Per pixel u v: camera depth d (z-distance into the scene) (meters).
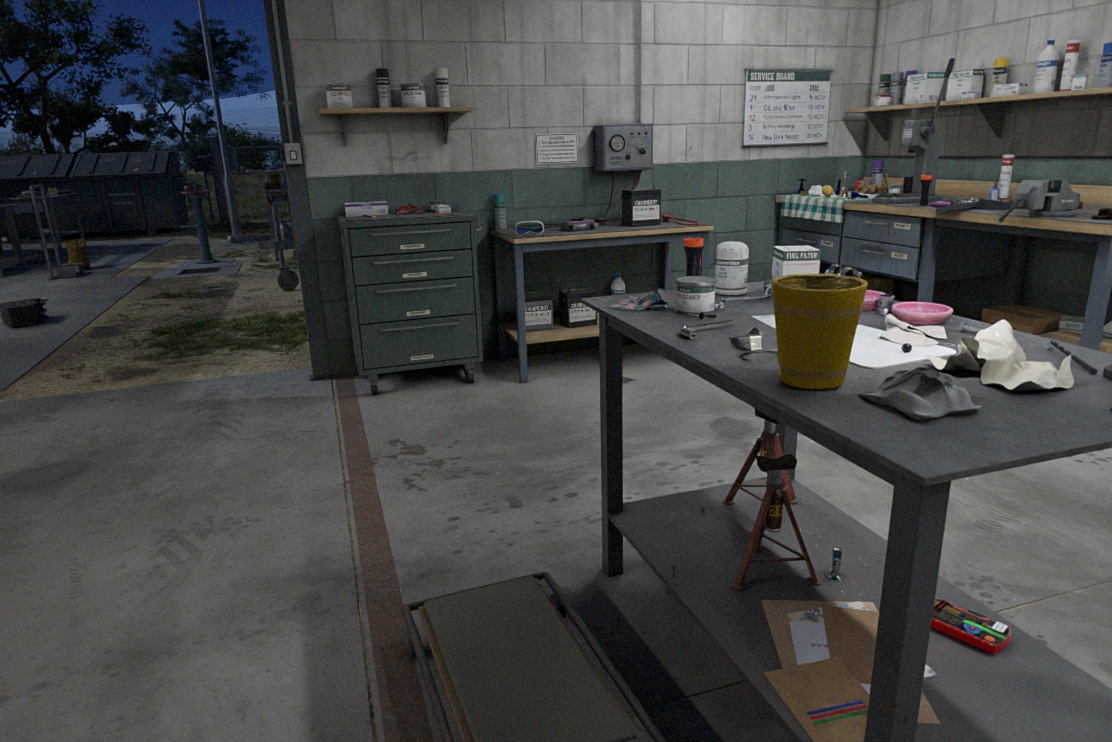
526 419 3.512
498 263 4.309
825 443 1.148
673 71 4.388
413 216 3.780
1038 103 3.755
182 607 2.123
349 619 2.045
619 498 2.142
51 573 2.320
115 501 2.797
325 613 2.075
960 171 4.252
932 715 1.357
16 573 2.326
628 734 1.487
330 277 4.092
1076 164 3.607
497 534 2.472
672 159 4.538
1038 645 1.537
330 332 4.173
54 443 3.394
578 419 3.491
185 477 2.988
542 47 4.115
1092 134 3.517
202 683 1.813
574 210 4.429
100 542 2.499
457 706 1.605
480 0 3.948
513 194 4.287
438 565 2.298
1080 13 3.503
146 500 2.797
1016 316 3.658
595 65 4.234
